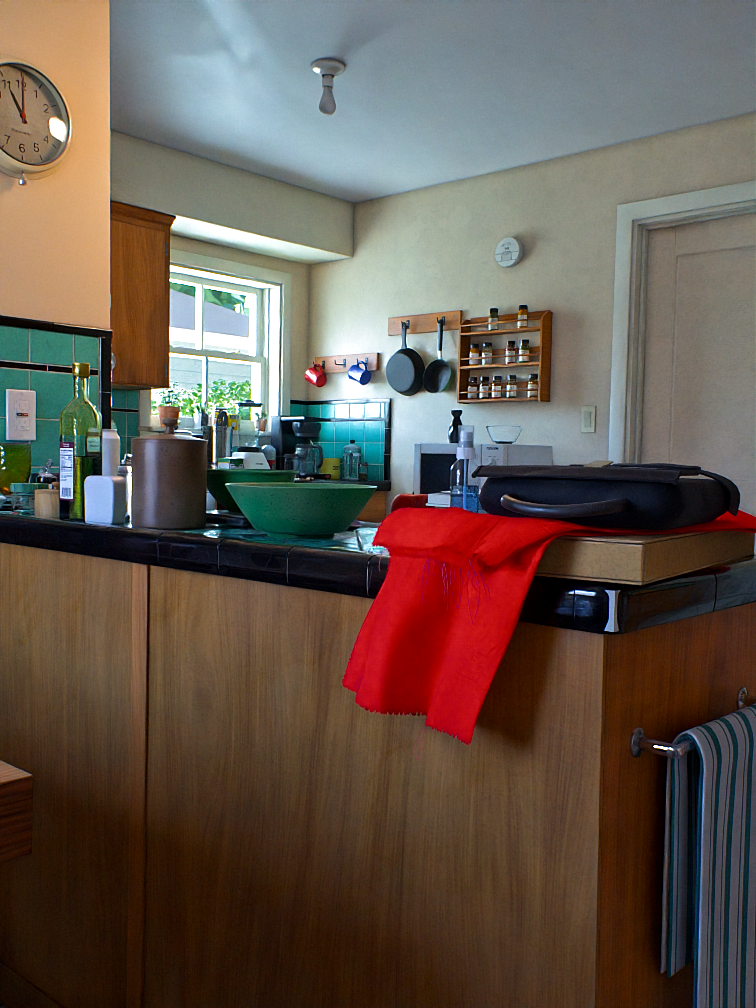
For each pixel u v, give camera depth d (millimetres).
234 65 3367
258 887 1377
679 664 1134
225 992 1431
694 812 1115
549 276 4347
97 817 1652
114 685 1611
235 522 1678
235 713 1403
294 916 1328
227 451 4504
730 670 1242
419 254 4845
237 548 1373
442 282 4752
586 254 4221
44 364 2283
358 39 3137
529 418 4433
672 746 1033
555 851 1048
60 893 1737
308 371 5255
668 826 1079
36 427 2274
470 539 1039
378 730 1217
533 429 4420
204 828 1457
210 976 1454
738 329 3884
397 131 4001
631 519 1025
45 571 1752
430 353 4812
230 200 4537
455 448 4161
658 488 1012
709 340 3964
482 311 4596
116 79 3521
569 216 4274
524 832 1074
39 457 2283
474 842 1120
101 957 1651
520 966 1082
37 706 1780
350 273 5164
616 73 3375
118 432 4524
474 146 4173
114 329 4141
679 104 3658
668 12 2921
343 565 1232
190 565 1447
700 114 3759
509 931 1091
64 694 1717
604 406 4178
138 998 1569
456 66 3334
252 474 1691
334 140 4130
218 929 1439
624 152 4094
